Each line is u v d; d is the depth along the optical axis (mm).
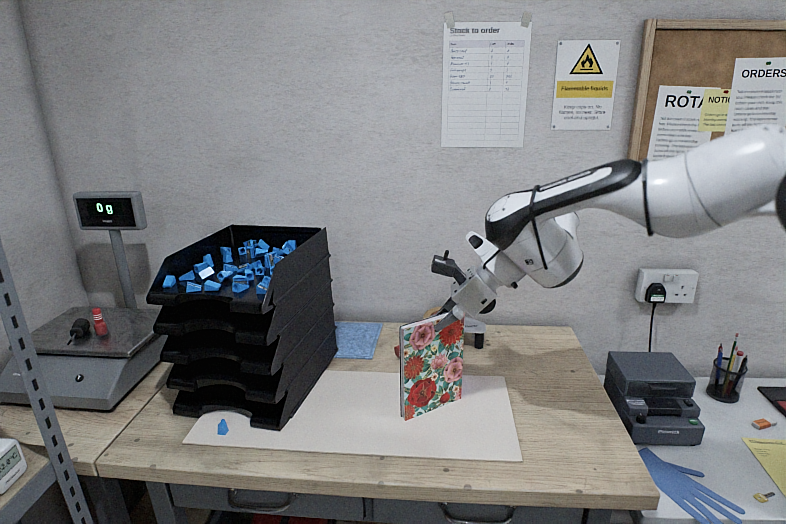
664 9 1089
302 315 1036
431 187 1287
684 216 600
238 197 1347
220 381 994
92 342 1110
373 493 843
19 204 1247
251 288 937
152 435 957
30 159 1279
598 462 866
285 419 977
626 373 1180
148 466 876
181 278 986
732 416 1212
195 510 1569
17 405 1050
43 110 1311
